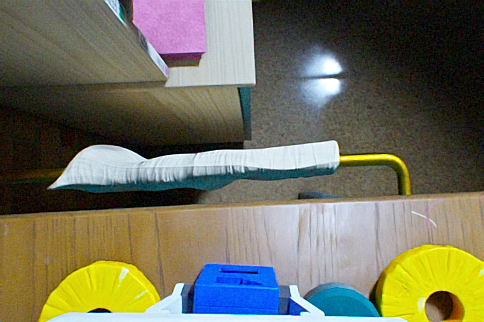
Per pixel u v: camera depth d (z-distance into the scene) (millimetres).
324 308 236
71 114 597
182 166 352
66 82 419
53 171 358
